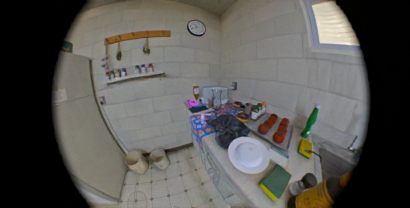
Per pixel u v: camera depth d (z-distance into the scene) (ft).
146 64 1.909
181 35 2.178
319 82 0.547
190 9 1.815
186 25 2.090
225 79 3.410
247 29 1.746
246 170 0.481
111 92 1.323
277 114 1.539
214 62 3.275
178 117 3.126
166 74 2.412
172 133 3.152
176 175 2.129
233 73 2.888
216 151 0.877
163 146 3.038
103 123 1.090
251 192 0.331
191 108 2.312
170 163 2.647
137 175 1.462
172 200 1.086
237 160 0.622
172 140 3.236
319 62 0.451
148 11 1.077
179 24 1.944
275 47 1.251
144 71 1.829
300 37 0.612
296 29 0.597
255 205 0.209
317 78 0.573
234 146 0.804
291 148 0.646
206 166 2.068
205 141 1.061
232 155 0.678
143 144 2.432
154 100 2.416
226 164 0.683
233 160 0.611
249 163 0.534
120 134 1.722
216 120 1.428
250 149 0.648
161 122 2.760
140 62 1.755
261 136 1.026
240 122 1.364
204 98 2.735
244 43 2.062
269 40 1.313
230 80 3.123
